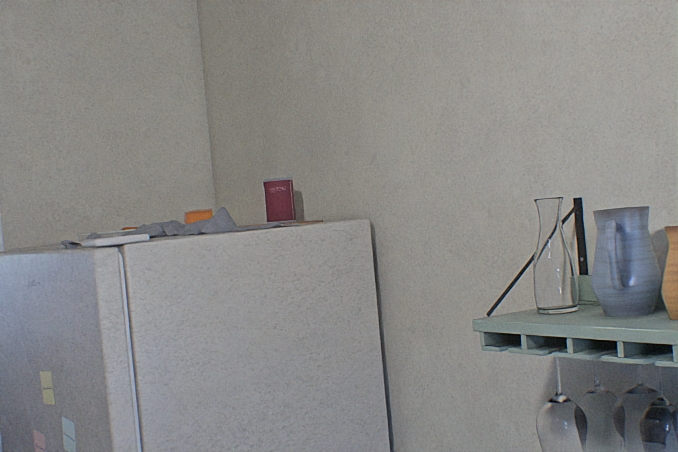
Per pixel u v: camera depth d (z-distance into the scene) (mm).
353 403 2734
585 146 2228
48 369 2673
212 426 2525
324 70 2938
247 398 2575
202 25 3447
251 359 2583
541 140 2324
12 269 2817
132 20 3347
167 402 2466
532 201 2362
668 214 2078
